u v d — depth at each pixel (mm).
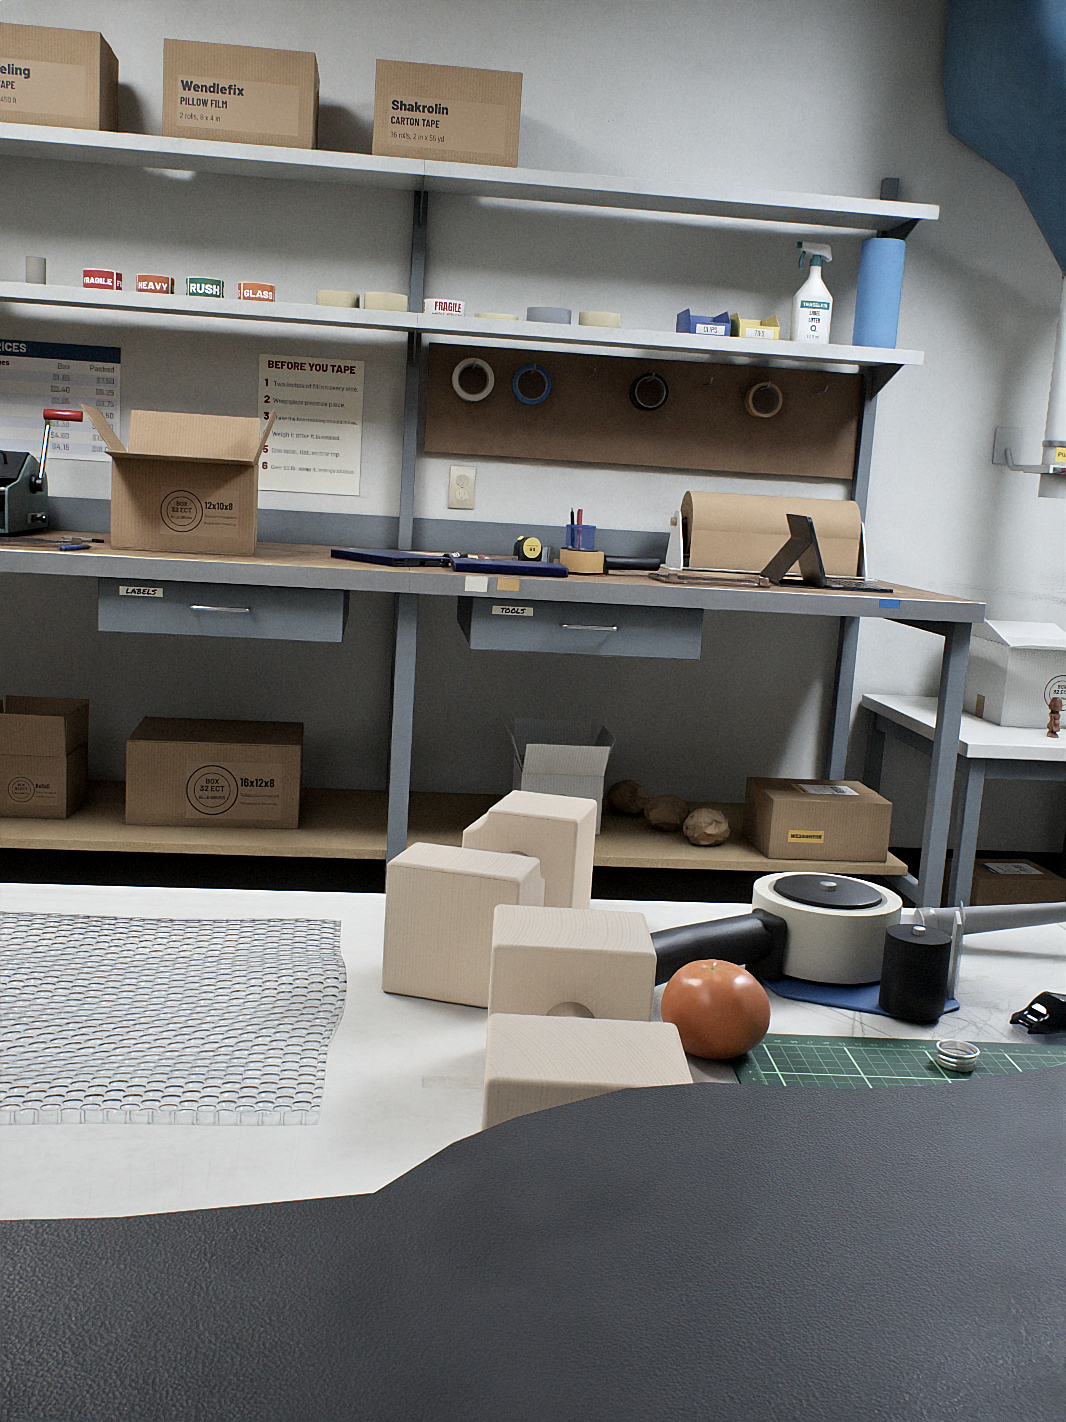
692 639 3090
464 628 3258
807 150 3743
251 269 3642
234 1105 719
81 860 3799
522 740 3707
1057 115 3240
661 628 3078
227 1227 377
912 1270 377
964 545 3973
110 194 3575
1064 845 4109
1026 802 4125
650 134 3693
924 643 4009
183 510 3110
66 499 3680
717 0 3654
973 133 3538
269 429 3265
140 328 3637
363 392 3725
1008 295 3867
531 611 3041
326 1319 339
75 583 3728
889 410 3885
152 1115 703
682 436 3812
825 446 3859
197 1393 309
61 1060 760
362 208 3646
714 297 3782
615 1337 339
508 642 3047
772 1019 884
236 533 3137
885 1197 415
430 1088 754
